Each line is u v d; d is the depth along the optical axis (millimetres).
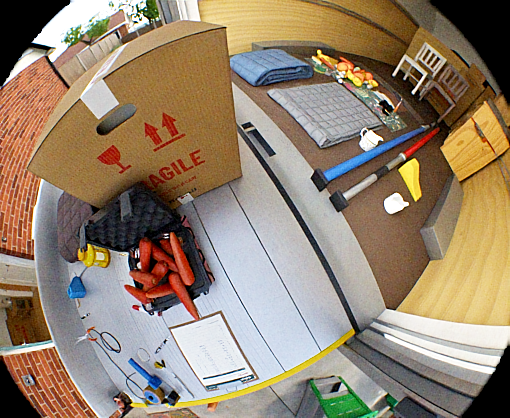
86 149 187
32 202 683
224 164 495
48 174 145
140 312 497
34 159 93
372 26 581
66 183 201
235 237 565
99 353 421
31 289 1139
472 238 269
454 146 553
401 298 488
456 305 191
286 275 534
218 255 552
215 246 559
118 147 240
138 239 462
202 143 368
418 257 527
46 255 386
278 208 589
